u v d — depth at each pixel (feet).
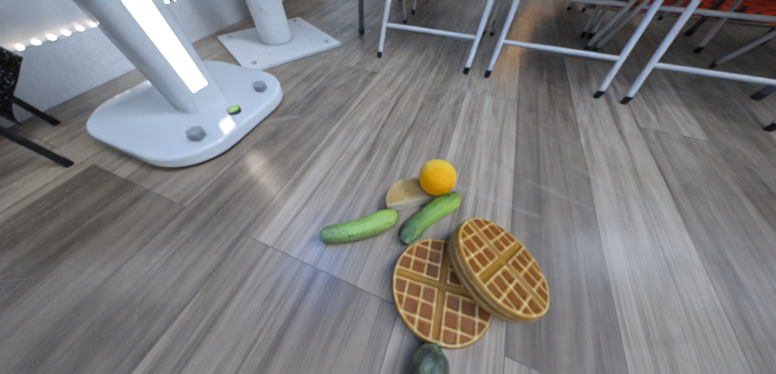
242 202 1.578
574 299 1.200
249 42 3.126
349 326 1.129
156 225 1.472
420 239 1.408
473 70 2.709
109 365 1.040
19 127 2.086
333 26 3.589
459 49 3.062
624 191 1.625
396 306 1.077
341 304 1.189
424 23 3.655
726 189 1.632
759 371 1.019
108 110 1.977
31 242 1.404
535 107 2.249
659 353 1.060
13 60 1.618
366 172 1.741
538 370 1.024
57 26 2.175
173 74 1.678
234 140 1.848
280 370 1.027
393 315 1.158
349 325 1.132
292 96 2.382
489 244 1.161
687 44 3.135
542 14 3.896
